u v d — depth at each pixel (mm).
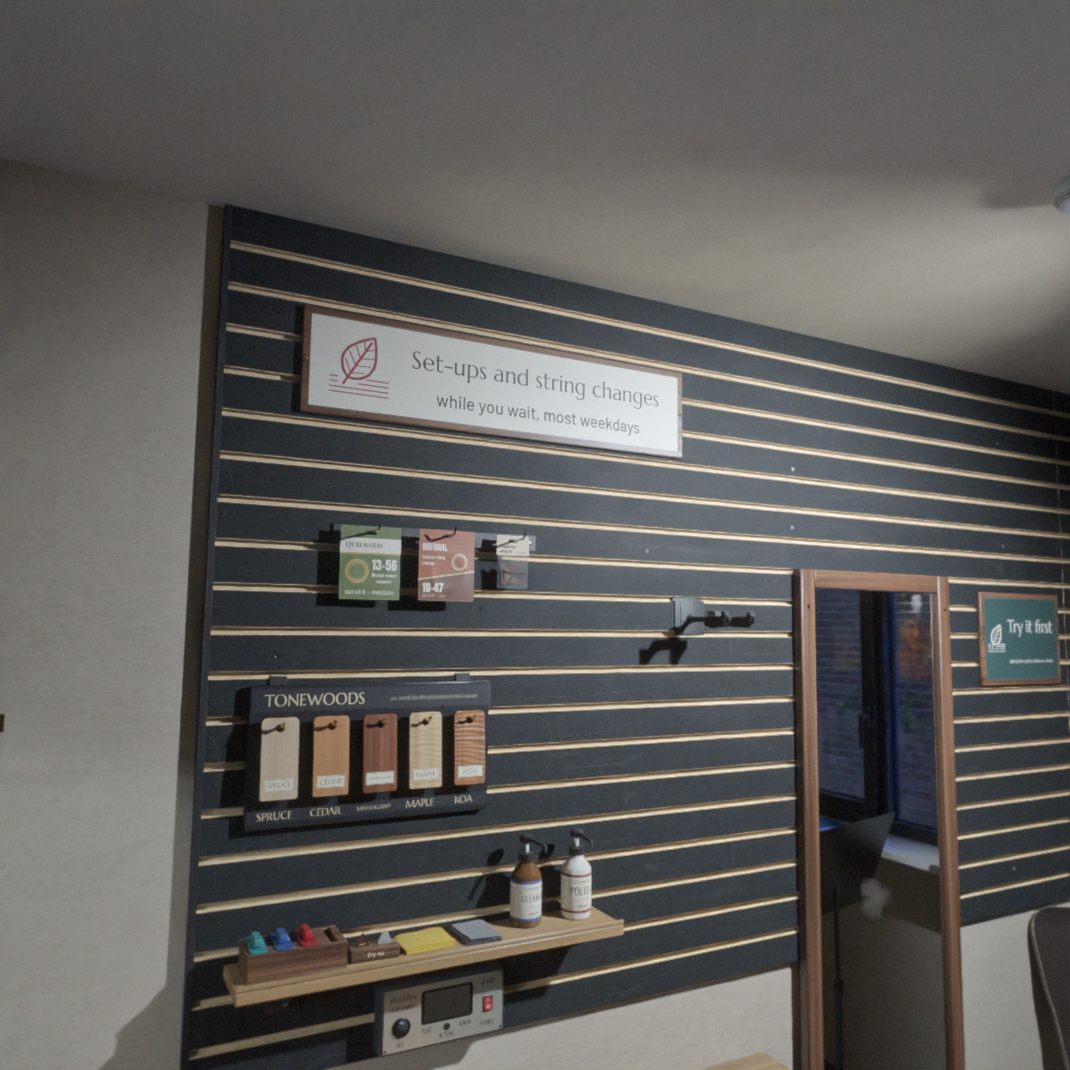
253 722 1456
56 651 1362
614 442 1855
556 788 1734
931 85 1165
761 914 1951
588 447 1829
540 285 1815
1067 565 2607
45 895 1328
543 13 1037
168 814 1417
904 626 2228
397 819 1577
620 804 1801
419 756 1562
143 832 1398
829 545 2166
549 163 1376
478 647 1680
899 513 2277
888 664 2189
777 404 2104
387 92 1197
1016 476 2526
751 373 2073
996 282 1826
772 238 1633
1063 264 1732
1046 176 1395
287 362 1552
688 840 1891
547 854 1713
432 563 1603
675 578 1916
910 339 2197
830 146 1316
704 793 1905
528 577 1744
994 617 2405
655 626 1880
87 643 1383
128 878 1382
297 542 1534
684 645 1913
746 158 1354
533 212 1542
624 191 1462
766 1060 1898
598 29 1064
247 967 1339
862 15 1033
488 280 1758
